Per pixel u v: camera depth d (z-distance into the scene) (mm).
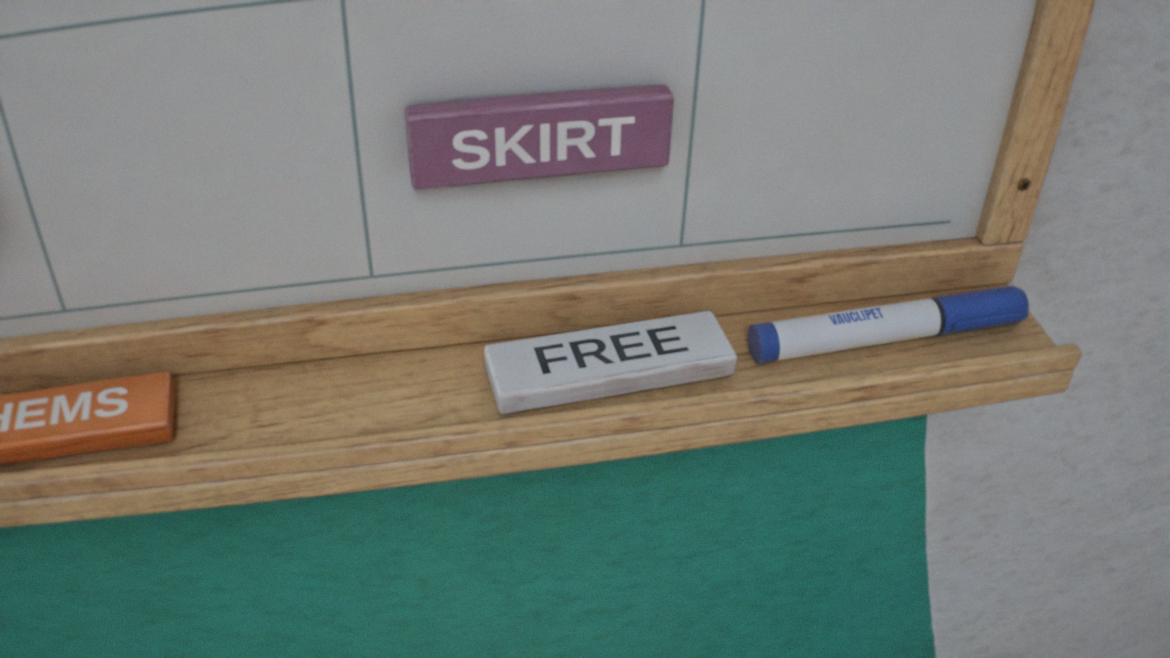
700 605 665
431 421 424
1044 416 618
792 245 473
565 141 399
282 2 354
